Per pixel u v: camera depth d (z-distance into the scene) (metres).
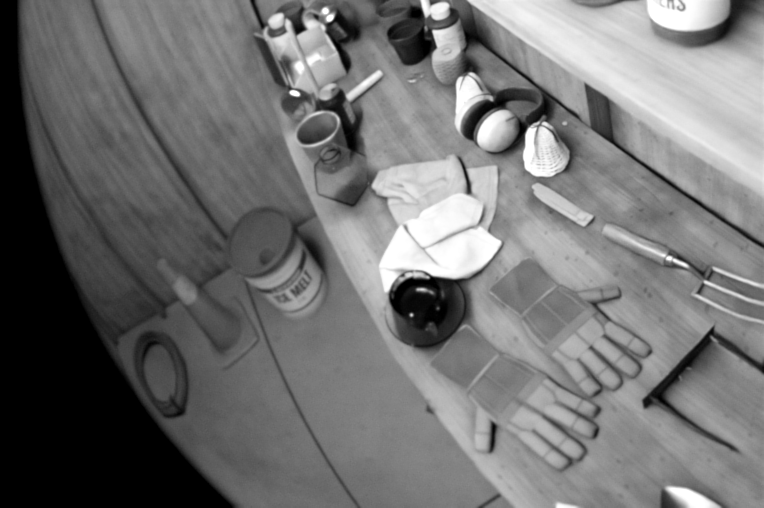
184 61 1.307
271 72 1.201
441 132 1.077
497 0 0.627
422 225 0.850
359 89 1.175
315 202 0.902
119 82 1.068
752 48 0.526
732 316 0.722
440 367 0.637
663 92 0.477
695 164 0.963
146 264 1.223
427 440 1.166
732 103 0.461
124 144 1.137
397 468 1.061
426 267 0.756
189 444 0.730
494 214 0.899
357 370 1.335
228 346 1.239
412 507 0.951
